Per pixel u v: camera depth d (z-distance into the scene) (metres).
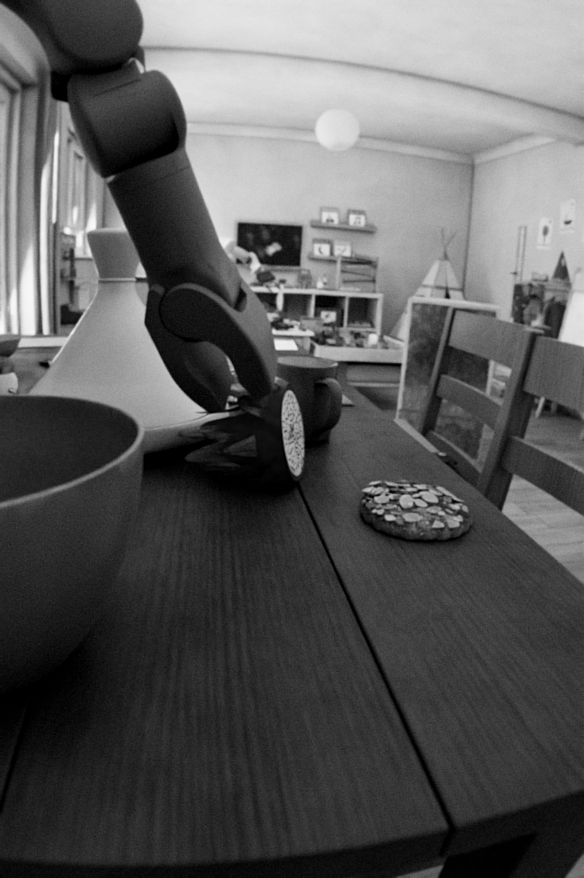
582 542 1.987
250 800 0.187
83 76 0.301
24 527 0.165
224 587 0.337
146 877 0.157
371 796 0.191
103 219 5.093
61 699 0.229
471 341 1.015
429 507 0.434
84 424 0.301
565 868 0.274
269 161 5.178
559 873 0.275
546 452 0.638
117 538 0.215
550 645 0.286
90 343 0.544
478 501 0.489
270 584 0.344
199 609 0.312
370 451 0.613
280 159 5.189
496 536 0.421
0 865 0.146
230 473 0.495
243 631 0.295
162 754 0.206
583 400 0.580
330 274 5.670
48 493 0.170
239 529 0.415
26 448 0.310
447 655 0.280
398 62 3.067
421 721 0.232
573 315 3.618
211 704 0.238
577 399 0.590
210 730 0.223
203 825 0.174
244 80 3.197
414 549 0.397
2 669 0.190
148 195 0.349
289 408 0.496
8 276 2.896
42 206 2.774
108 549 0.209
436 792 0.194
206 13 2.471
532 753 0.209
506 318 5.090
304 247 5.532
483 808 0.183
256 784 0.195
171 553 0.373
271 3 2.348
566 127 3.521
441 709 0.240
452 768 0.204
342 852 0.167
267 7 2.397
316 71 3.160
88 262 4.562
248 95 3.992
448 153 5.375
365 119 4.513
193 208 0.369
